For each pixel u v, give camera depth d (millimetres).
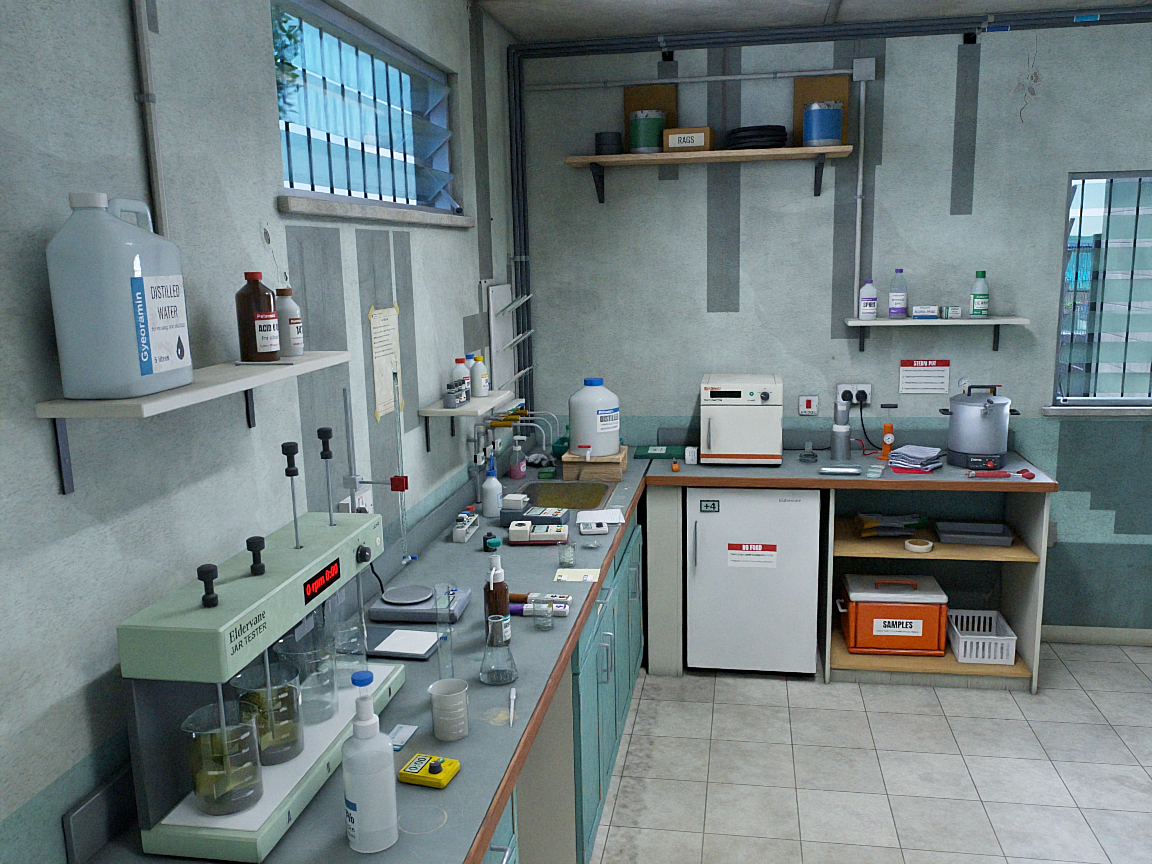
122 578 1596
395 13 2802
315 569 1701
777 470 4018
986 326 4215
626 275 4435
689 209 4332
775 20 4014
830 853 2920
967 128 4077
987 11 3944
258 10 2021
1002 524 4152
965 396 3991
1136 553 4290
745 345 4405
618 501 3577
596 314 4492
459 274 3449
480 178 3708
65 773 1466
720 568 4029
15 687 1364
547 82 4330
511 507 3265
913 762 3424
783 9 3833
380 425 2717
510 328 4134
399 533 2874
